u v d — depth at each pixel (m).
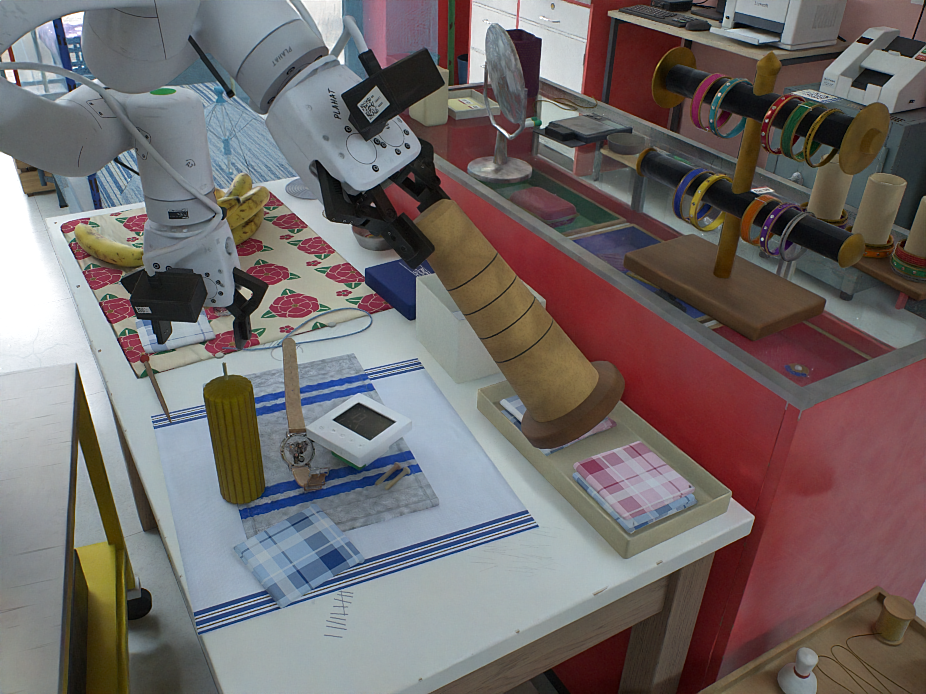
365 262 1.404
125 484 2.002
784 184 1.371
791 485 0.918
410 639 0.758
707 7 3.599
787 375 1.331
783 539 0.978
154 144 0.831
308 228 1.512
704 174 1.005
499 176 1.329
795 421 0.855
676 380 1.003
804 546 1.021
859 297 2.947
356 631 0.763
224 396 0.821
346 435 0.931
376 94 0.599
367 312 1.253
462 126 1.863
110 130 0.815
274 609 0.781
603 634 0.949
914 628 1.010
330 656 0.739
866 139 0.810
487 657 0.762
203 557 0.833
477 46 4.305
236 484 0.876
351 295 1.302
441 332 1.111
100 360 1.127
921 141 2.615
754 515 0.944
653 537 0.854
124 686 1.313
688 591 0.982
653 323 1.013
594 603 0.817
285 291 1.306
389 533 0.869
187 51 0.644
